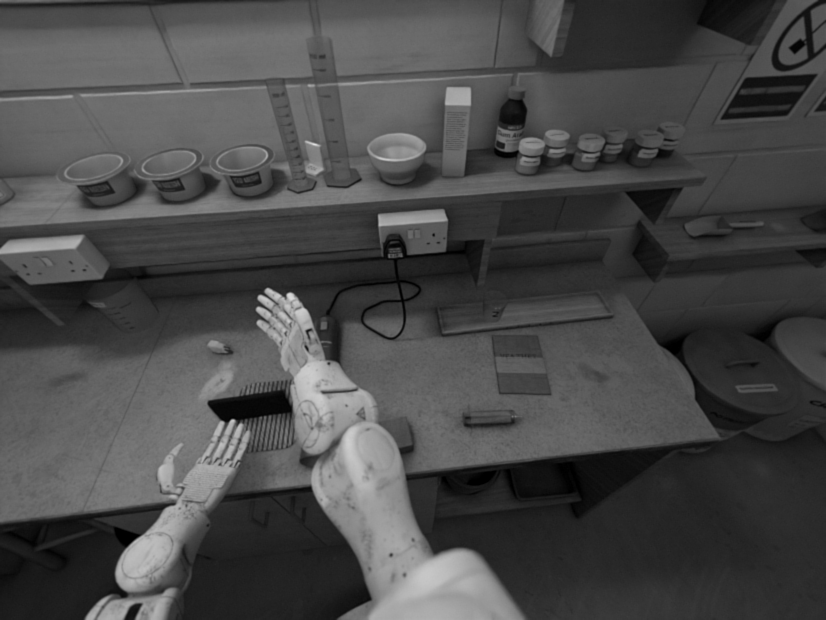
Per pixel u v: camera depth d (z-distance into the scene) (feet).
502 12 2.336
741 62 2.715
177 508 1.943
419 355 3.237
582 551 4.749
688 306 4.962
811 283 4.868
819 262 3.859
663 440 2.721
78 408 2.952
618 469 3.902
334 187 2.623
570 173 2.705
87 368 3.197
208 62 2.367
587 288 3.744
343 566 4.675
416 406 2.921
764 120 3.061
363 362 3.197
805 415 4.986
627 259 4.151
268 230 2.594
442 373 3.115
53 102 2.446
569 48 2.524
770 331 5.691
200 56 2.340
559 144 2.628
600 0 2.344
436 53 2.461
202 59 2.352
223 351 3.230
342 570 4.649
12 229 2.382
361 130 2.782
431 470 2.605
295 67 2.435
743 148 3.249
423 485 3.032
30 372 3.179
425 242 2.640
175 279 3.580
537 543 4.810
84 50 2.261
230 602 4.461
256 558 4.745
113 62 2.319
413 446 2.714
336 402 1.597
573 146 2.978
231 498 2.554
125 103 2.494
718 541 4.807
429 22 2.332
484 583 0.697
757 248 3.413
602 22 2.433
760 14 2.084
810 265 4.582
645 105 2.874
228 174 2.367
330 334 3.175
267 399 2.694
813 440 5.650
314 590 4.522
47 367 3.209
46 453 2.721
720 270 4.469
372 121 2.742
